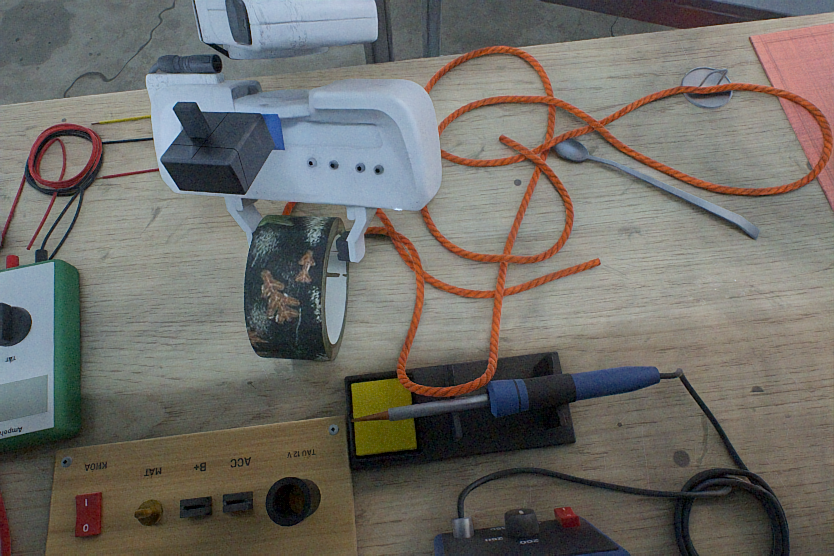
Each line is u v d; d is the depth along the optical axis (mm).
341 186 340
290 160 342
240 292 450
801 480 389
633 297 439
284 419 413
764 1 656
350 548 371
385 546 381
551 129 489
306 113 322
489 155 488
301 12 246
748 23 532
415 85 331
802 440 398
